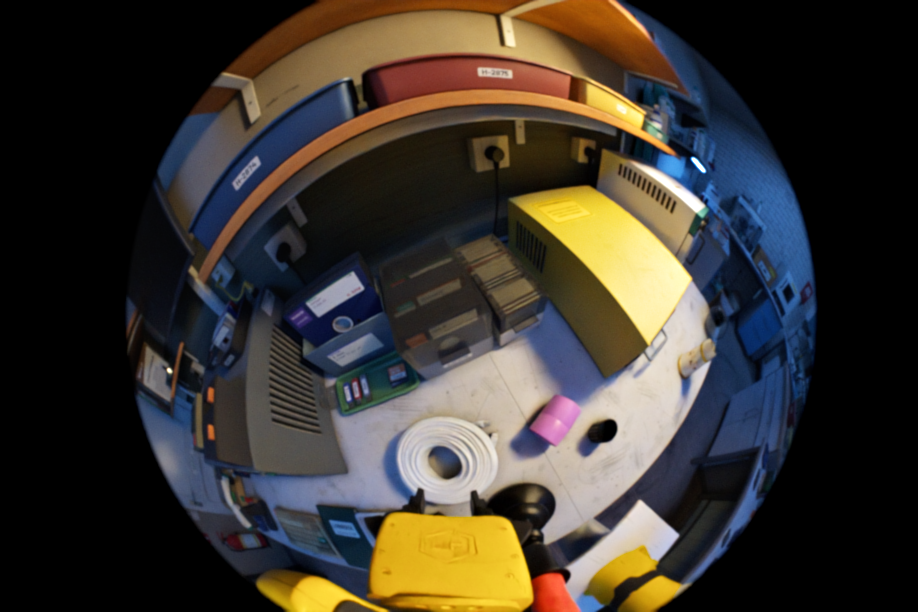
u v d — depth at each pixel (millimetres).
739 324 648
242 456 69
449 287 360
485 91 102
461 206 469
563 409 285
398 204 393
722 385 597
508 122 311
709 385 685
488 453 271
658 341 363
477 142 308
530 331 433
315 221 311
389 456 321
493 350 422
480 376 397
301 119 57
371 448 330
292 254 295
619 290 262
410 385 396
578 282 333
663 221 298
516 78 98
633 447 255
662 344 305
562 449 298
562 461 284
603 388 343
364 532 190
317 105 56
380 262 488
